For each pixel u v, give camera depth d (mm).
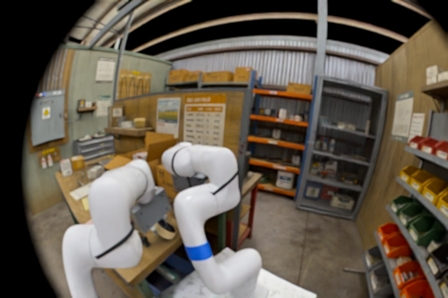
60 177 676
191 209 325
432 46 535
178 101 943
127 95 2394
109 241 170
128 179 243
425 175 738
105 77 1798
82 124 1669
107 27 969
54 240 800
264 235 1860
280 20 2336
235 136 890
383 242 973
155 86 3011
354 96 2420
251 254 405
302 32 2316
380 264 961
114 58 1791
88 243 157
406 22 1405
